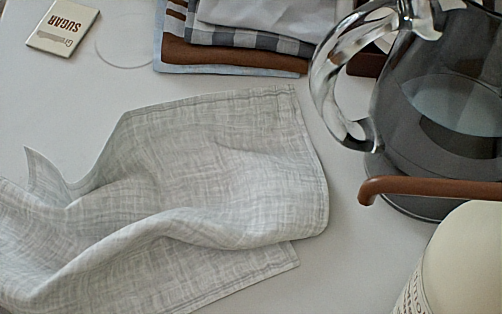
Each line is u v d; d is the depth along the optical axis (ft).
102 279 1.562
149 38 1.991
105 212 1.607
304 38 1.926
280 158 1.727
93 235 1.636
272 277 1.623
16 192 1.564
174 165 1.770
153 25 2.016
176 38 1.927
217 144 1.768
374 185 0.926
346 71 1.915
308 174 1.701
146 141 1.780
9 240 1.654
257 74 1.914
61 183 1.638
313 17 1.985
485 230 1.090
